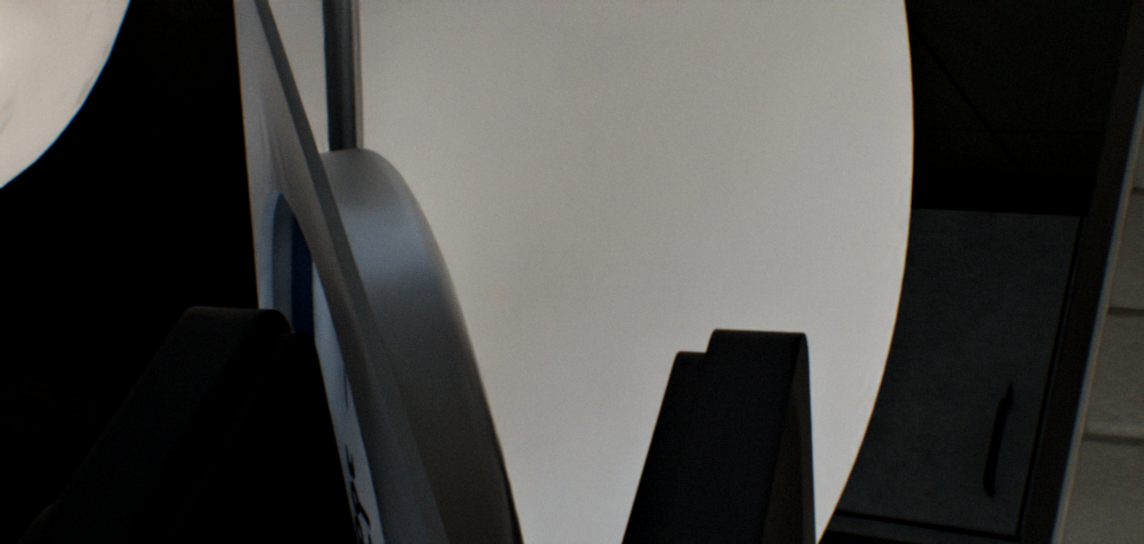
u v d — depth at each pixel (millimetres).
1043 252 2674
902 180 136
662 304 142
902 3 127
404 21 125
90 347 4609
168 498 98
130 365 4719
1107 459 1279
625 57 128
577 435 150
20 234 4416
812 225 138
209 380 105
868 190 137
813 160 135
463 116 130
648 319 143
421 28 125
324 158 113
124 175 4141
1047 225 2688
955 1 2356
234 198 4076
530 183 134
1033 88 2525
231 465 102
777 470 95
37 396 4535
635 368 146
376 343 88
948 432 2637
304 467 112
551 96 130
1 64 253
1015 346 2638
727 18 127
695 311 143
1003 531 2538
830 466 155
